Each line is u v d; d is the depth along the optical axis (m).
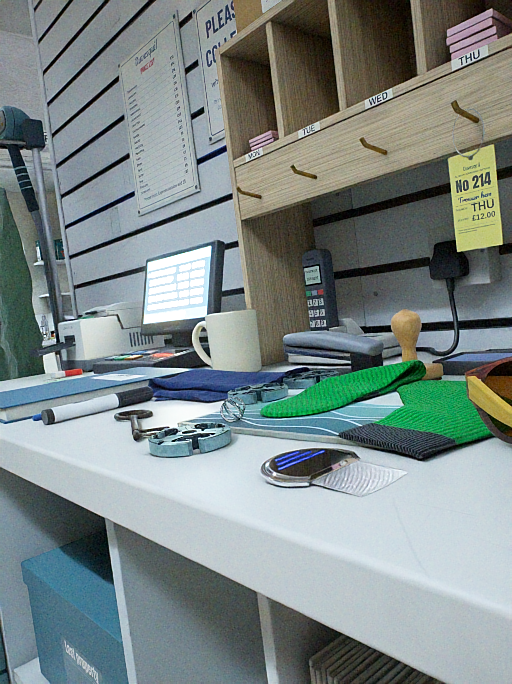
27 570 0.788
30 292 1.341
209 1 1.128
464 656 0.182
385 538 0.225
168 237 1.370
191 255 1.089
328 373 0.618
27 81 3.416
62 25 1.649
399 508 0.254
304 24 0.809
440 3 0.641
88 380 0.832
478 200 0.570
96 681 0.652
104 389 0.720
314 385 0.551
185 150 1.259
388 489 0.280
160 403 0.653
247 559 0.268
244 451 0.389
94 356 1.222
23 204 6.015
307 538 0.236
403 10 0.796
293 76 0.811
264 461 0.358
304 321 0.975
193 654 0.516
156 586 0.494
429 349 0.809
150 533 0.342
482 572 0.190
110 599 0.668
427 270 0.841
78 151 1.715
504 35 0.594
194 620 0.518
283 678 0.376
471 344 0.804
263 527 0.256
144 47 1.328
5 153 3.301
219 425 0.438
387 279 0.898
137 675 0.479
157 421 0.542
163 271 1.160
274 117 0.944
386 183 0.875
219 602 0.537
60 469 0.449
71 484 0.434
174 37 1.233
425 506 0.253
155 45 1.292
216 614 0.535
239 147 0.892
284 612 0.378
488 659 0.175
